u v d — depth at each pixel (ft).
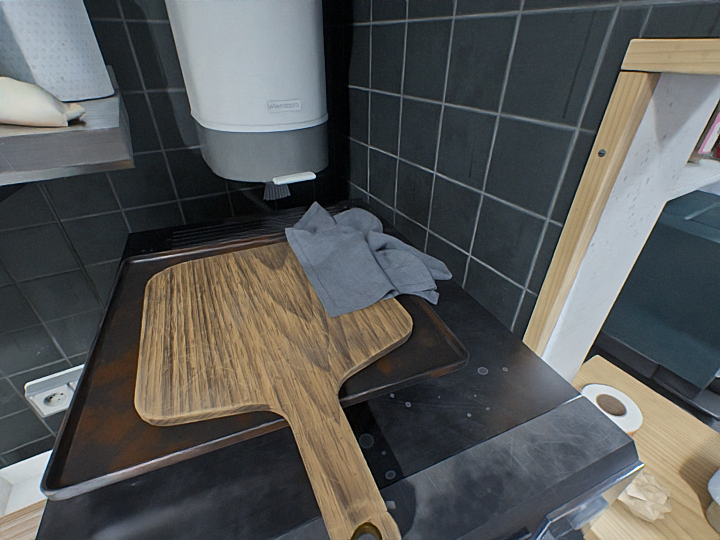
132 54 1.873
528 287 1.494
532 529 0.880
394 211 2.241
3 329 2.178
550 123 1.224
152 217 2.306
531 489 0.854
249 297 1.286
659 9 0.900
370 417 1.016
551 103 1.200
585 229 1.168
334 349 1.040
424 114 1.755
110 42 1.807
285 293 1.304
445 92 1.599
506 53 1.291
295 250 1.528
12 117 1.024
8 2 1.258
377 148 2.212
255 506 0.819
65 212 2.054
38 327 2.273
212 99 1.676
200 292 1.321
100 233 2.197
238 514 0.805
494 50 1.330
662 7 0.894
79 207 2.077
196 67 1.640
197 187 2.359
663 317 3.156
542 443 0.953
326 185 2.857
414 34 1.665
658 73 0.942
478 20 1.353
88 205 2.095
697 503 1.552
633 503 1.476
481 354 1.225
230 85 1.607
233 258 1.556
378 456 0.920
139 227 2.295
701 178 2.337
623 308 3.436
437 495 0.841
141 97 1.979
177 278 1.413
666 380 3.301
